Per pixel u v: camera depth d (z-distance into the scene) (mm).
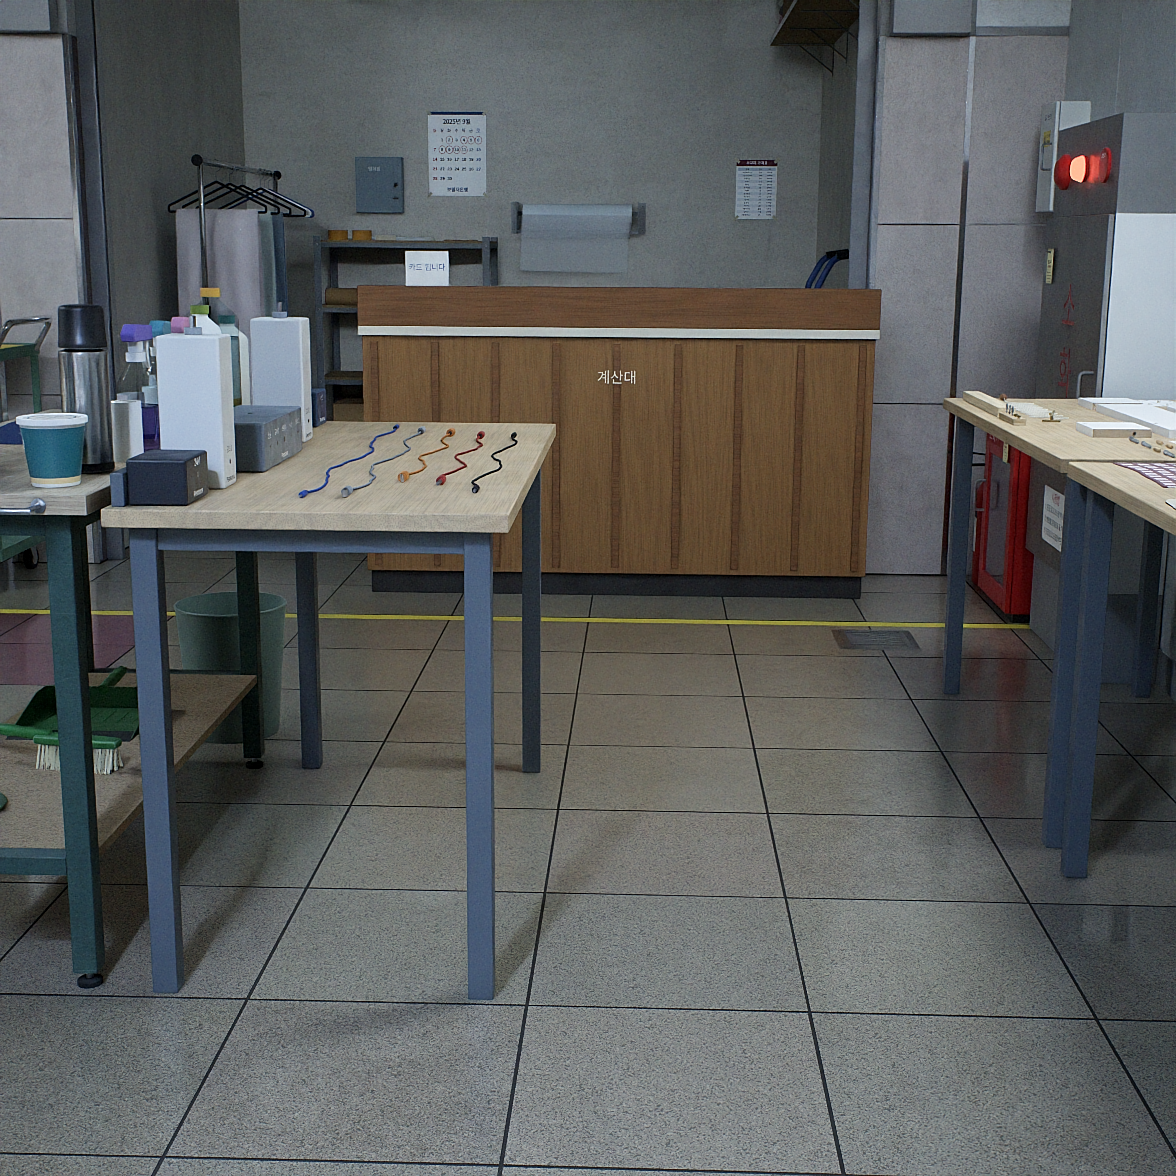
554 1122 2149
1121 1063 2319
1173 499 2458
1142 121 4030
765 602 5293
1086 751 2943
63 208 5590
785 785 3496
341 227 8319
